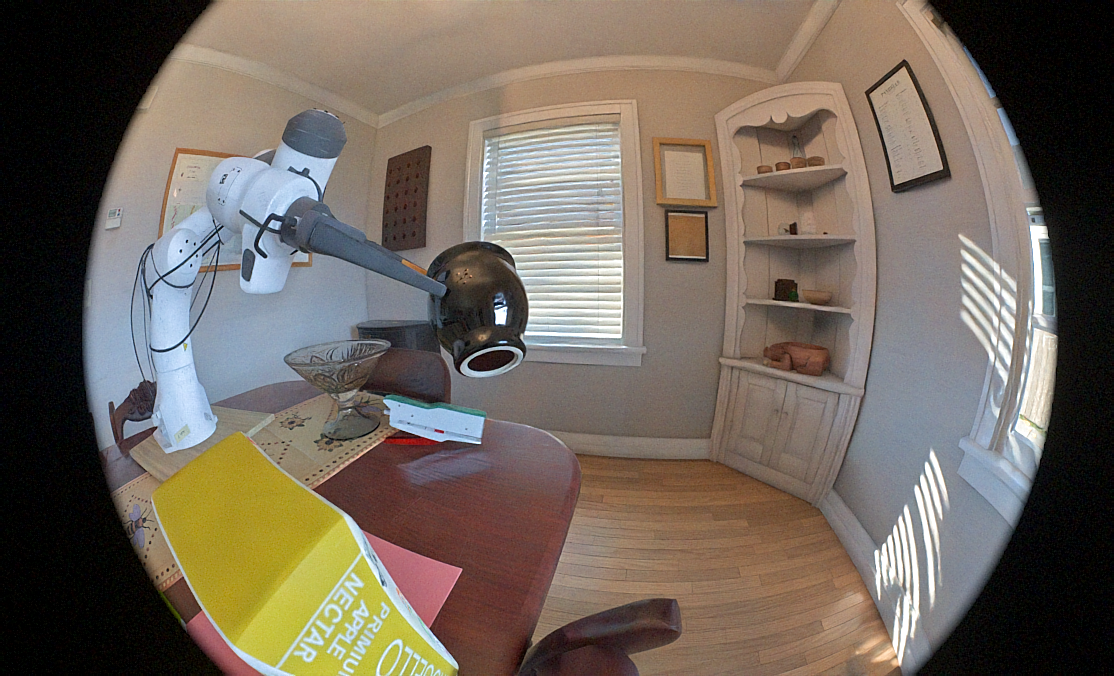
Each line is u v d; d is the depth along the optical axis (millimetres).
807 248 1257
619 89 1366
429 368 635
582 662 98
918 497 372
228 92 402
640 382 1616
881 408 699
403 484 321
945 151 228
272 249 191
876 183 650
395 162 1648
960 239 280
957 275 319
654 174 1425
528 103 1483
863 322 827
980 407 195
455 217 1689
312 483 270
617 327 1633
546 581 204
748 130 1243
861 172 703
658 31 1000
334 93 1142
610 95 1384
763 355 1339
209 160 496
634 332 1565
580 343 1669
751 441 1348
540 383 1738
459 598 172
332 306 1619
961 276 301
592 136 1481
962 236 268
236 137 620
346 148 1482
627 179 1443
